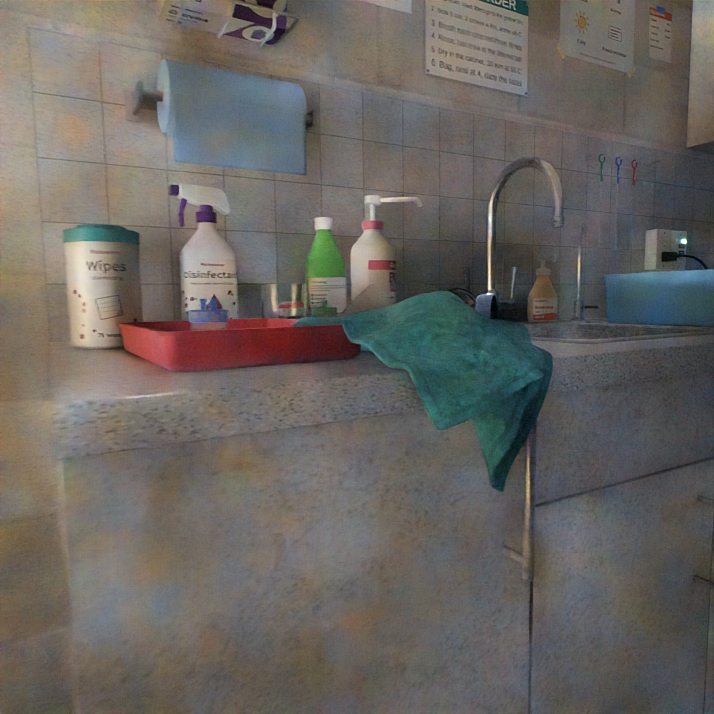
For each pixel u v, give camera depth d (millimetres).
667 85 1640
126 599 444
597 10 1469
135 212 952
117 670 445
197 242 913
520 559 619
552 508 683
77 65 892
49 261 895
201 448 463
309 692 534
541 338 840
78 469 419
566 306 1495
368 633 563
